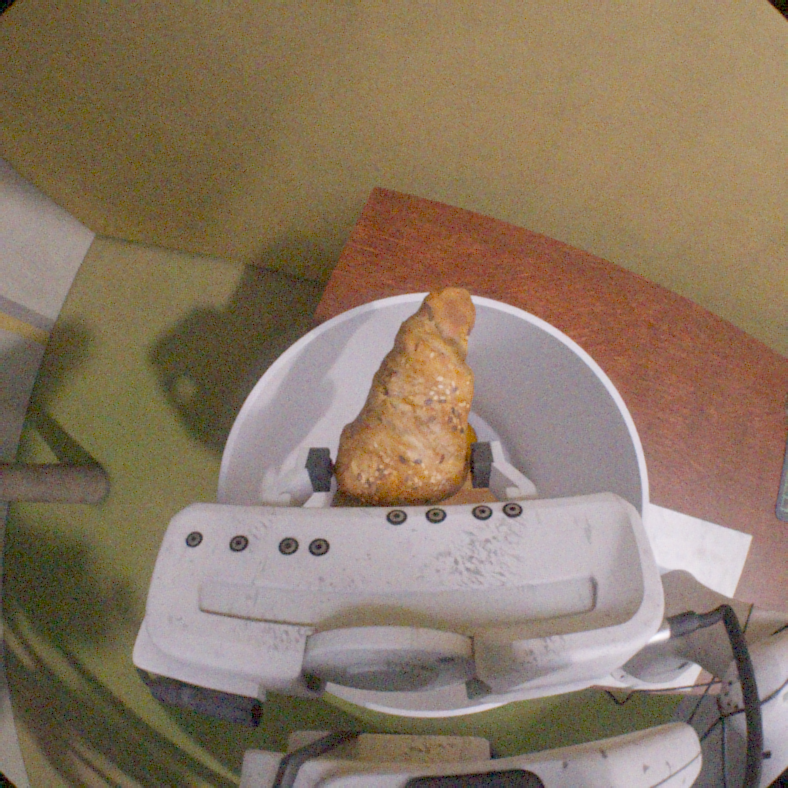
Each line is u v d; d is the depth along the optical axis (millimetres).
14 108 590
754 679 72
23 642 1291
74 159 904
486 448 193
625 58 314
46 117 659
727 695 212
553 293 637
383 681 115
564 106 440
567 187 606
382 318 294
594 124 447
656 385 597
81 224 1536
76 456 1447
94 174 1000
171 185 1010
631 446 251
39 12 282
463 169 667
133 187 1062
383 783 53
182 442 1420
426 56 434
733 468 557
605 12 262
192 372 1466
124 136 765
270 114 640
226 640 111
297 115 631
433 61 440
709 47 227
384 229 679
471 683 122
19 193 1080
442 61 436
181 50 469
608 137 457
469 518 149
